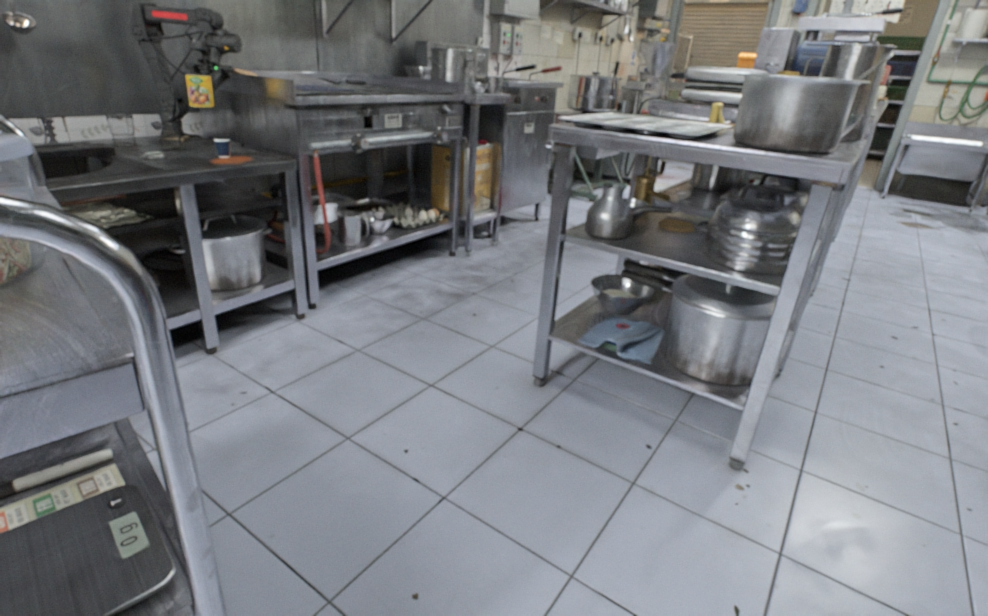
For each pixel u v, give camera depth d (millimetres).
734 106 1744
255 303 2127
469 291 2365
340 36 2660
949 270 3054
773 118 1127
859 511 1280
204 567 468
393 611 980
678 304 1436
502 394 1645
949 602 1066
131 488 608
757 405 1300
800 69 2466
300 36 2487
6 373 371
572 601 1020
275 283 1902
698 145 1185
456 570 1067
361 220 2248
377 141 2074
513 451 1405
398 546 1111
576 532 1172
